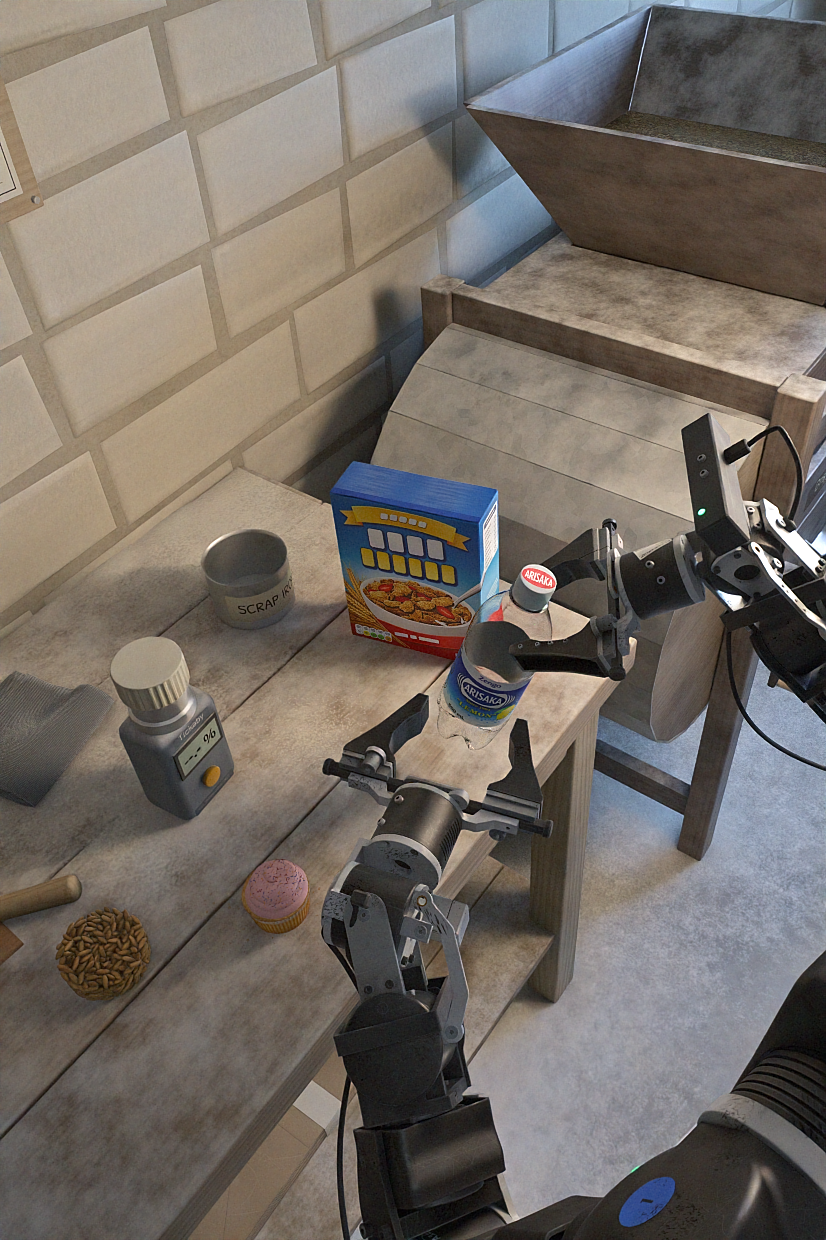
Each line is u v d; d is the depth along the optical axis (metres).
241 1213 1.271
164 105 1.111
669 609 0.791
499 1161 0.604
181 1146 0.782
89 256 1.107
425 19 1.397
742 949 1.765
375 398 1.649
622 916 1.822
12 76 0.964
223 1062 0.826
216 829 0.990
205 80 1.139
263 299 1.351
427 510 0.990
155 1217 0.747
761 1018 1.677
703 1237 0.395
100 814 1.012
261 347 1.386
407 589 1.076
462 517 0.979
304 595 1.226
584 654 0.774
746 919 1.805
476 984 1.502
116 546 1.313
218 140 1.189
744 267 1.386
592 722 1.224
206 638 1.183
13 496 1.154
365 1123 0.597
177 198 1.172
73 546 1.253
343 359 1.538
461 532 0.988
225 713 1.098
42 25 0.963
